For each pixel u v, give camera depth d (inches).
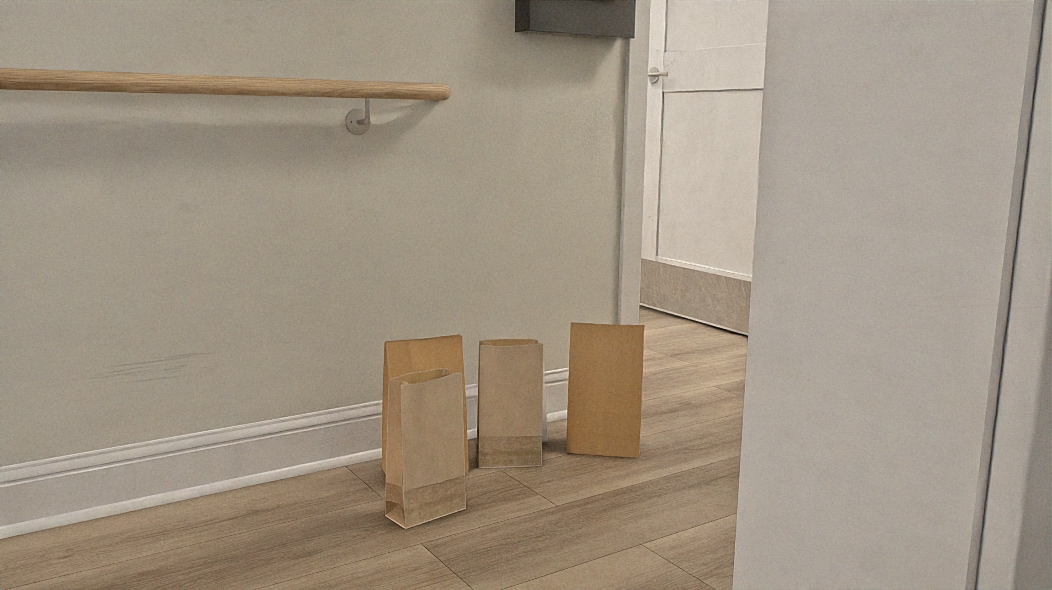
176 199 71.36
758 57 125.94
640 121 95.40
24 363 67.33
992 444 14.61
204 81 68.20
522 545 67.24
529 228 90.63
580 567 64.01
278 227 76.32
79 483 70.38
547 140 90.03
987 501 14.71
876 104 15.46
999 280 13.94
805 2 16.49
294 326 78.61
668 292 147.39
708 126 136.49
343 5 76.18
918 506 15.53
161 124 69.80
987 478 14.73
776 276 17.70
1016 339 14.00
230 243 74.31
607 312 98.24
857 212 15.99
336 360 81.37
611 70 92.97
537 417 81.97
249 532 68.88
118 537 67.84
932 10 14.43
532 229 90.86
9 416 67.38
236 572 62.80
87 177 67.56
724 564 64.66
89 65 66.37
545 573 63.11
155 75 66.42
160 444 73.64
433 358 78.98
